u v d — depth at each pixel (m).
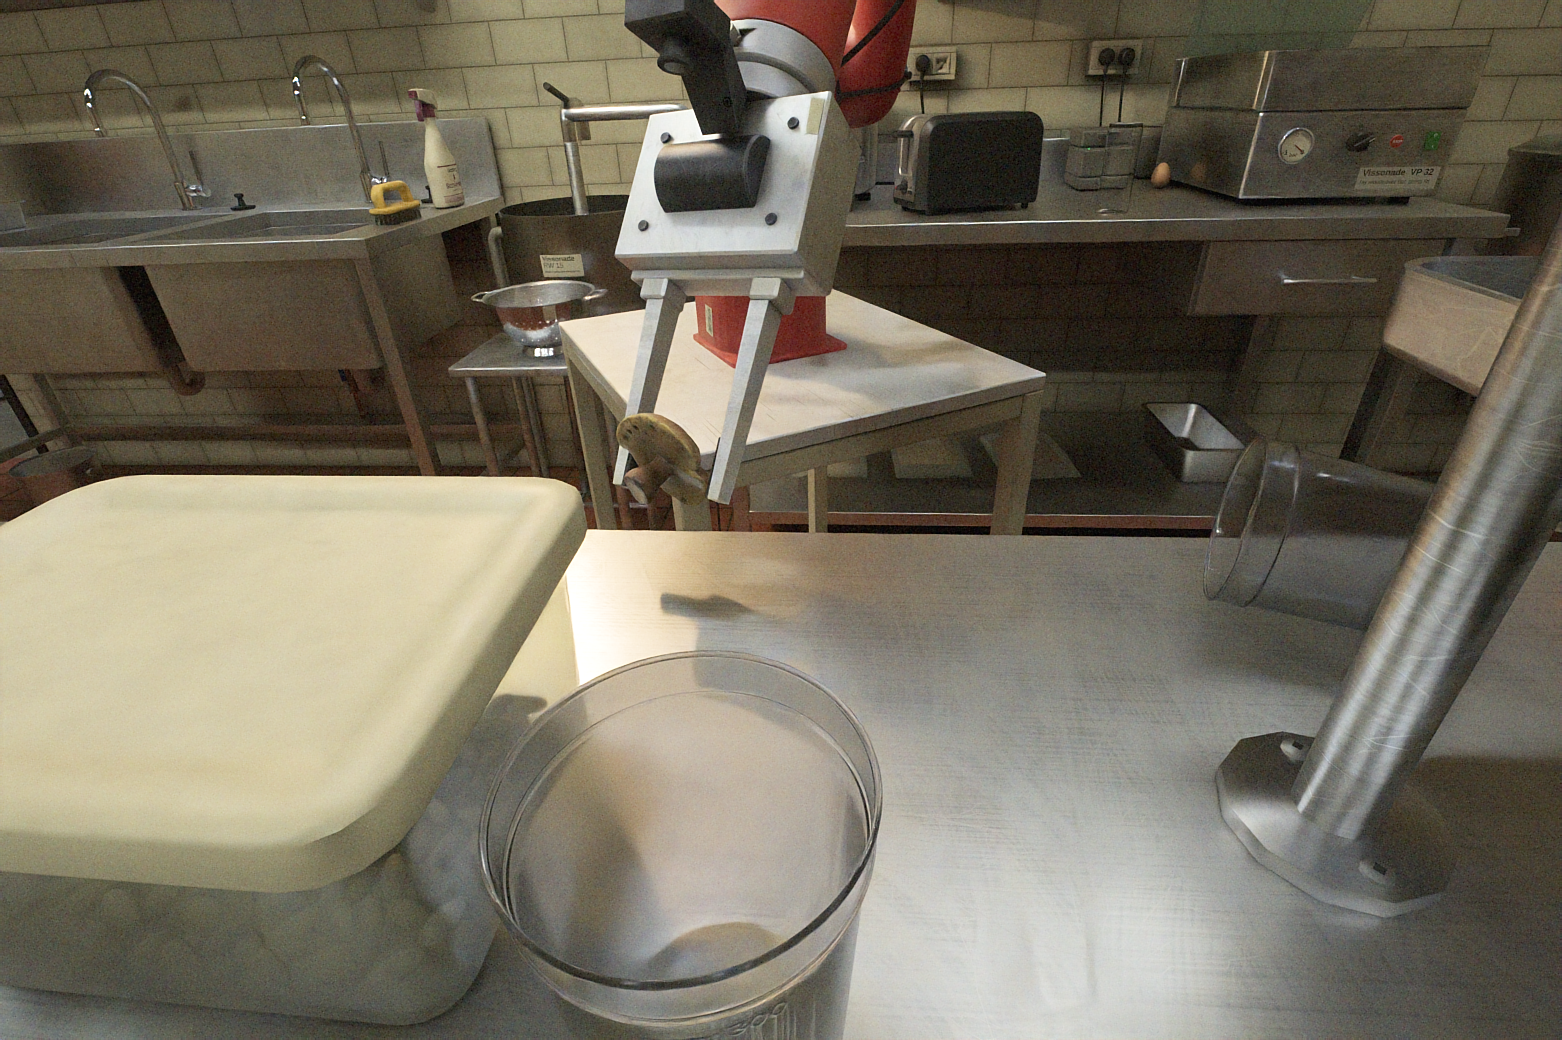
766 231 0.357
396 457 2.574
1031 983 0.209
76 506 0.264
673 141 0.395
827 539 0.420
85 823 0.143
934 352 0.742
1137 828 0.251
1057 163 1.910
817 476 1.151
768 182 0.362
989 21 1.789
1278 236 1.341
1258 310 1.425
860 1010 0.204
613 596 0.379
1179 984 0.207
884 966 0.214
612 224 1.691
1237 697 0.302
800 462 0.599
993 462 1.962
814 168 0.354
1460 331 0.213
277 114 2.028
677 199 0.376
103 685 0.184
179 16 1.921
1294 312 1.422
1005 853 0.245
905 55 0.627
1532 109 1.781
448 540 0.241
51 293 1.668
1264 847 0.234
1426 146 1.351
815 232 0.364
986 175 1.442
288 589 0.219
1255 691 0.305
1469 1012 0.196
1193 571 0.380
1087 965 0.212
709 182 0.362
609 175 2.043
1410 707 0.207
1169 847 0.244
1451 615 0.191
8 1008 0.210
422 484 0.268
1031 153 1.447
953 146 1.401
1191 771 0.271
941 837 0.251
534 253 1.707
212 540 0.246
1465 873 0.231
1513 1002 0.198
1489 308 0.203
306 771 0.158
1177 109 1.703
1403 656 0.203
